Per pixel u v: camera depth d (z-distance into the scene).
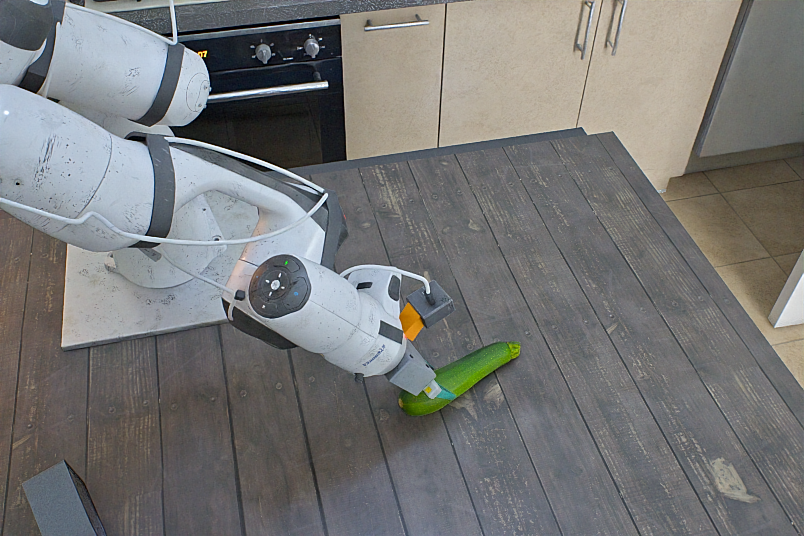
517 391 1.097
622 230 1.330
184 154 0.773
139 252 1.174
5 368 1.115
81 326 1.154
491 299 1.217
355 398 1.086
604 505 0.979
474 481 1.000
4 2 0.649
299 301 0.789
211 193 1.366
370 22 2.005
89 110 1.021
